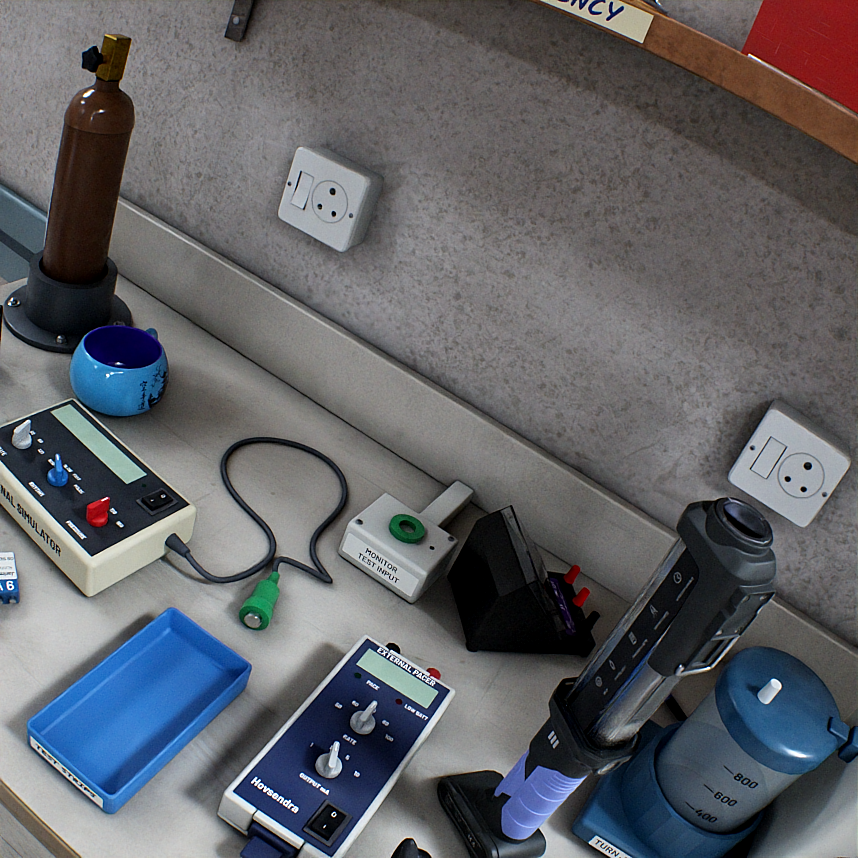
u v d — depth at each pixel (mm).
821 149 635
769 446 722
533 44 724
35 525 641
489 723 681
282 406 954
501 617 720
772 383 737
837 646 770
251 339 994
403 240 871
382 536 765
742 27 626
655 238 743
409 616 755
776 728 513
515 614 721
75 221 838
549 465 862
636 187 733
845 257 660
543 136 756
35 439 692
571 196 766
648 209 735
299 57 844
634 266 763
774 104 402
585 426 849
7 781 480
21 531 665
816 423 727
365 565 775
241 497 806
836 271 669
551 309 820
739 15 622
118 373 794
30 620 597
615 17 424
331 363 949
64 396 829
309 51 836
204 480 807
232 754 573
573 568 820
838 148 393
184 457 823
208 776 550
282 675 651
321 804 521
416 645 729
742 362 745
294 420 940
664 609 419
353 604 744
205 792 538
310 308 952
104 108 774
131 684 586
